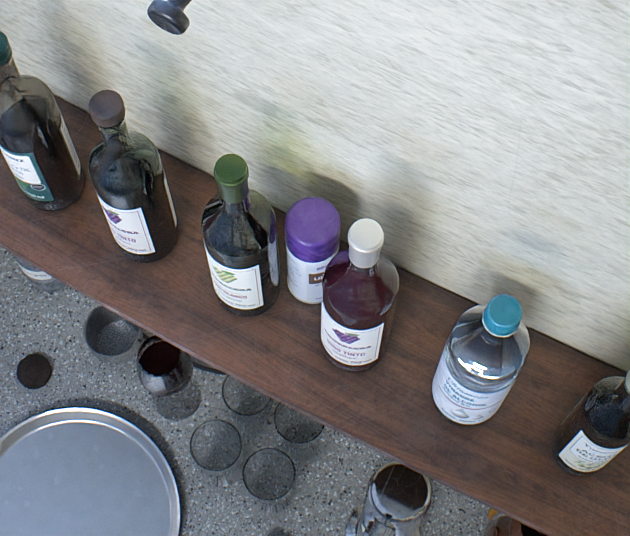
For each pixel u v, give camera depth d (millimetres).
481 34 796
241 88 1053
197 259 1196
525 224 986
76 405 1583
